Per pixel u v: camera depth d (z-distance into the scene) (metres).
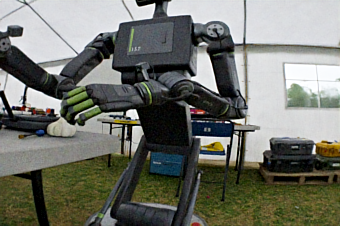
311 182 1.544
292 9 1.839
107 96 0.318
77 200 1.193
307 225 0.789
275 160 1.722
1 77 4.604
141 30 0.644
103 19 2.548
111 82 3.221
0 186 1.108
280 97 2.369
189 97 0.428
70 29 2.836
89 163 2.312
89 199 1.243
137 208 0.648
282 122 2.323
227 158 1.527
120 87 0.352
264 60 2.488
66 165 2.083
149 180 1.841
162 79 0.404
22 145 0.223
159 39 0.618
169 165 2.005
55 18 2.586
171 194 1.486
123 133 3.015
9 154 0.189
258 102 2.459
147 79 0.388
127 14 2.412
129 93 0.348
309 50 2.282
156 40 0.621
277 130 2.331
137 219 0.606
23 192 1.127
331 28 1.891
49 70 3.820
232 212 1.127
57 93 0.532
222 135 1.556
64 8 2.363
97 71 3.351
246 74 2.508
